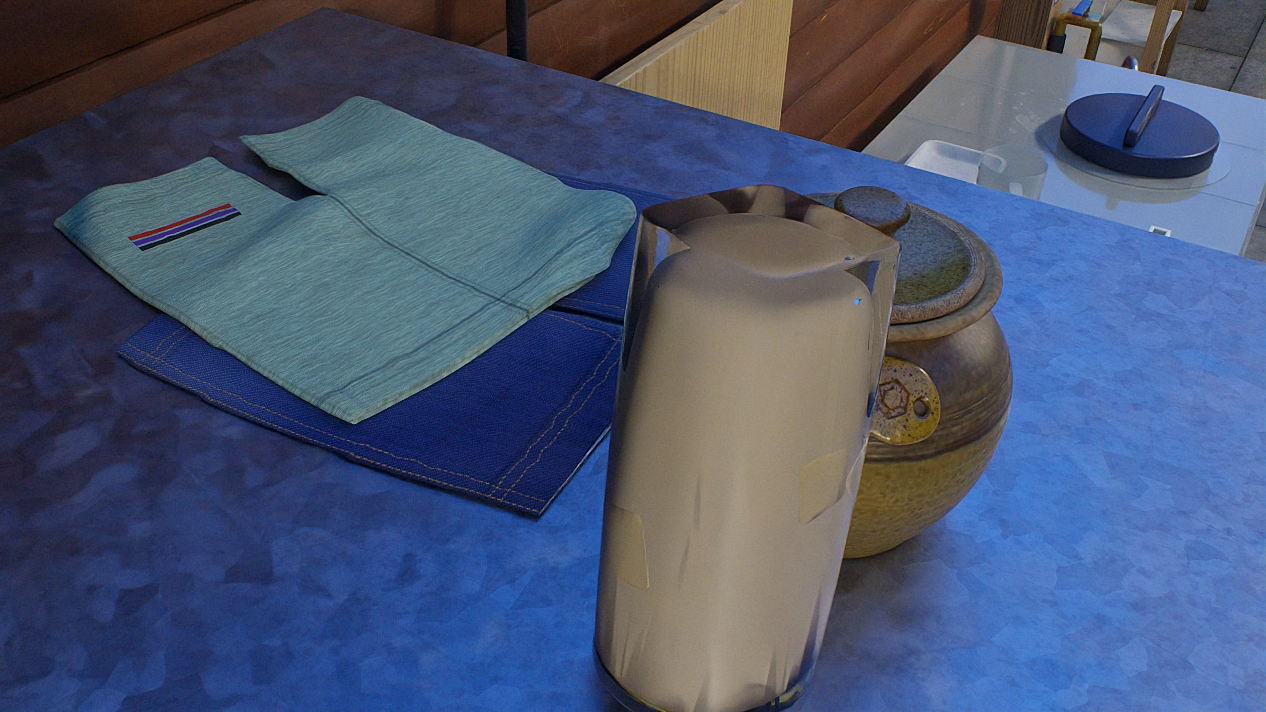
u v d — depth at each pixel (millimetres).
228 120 700
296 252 568
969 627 415
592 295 563
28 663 390
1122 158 1870
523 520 449
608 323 551
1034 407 513
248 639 400
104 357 519
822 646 406
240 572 424
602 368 516
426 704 382
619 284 572
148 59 777
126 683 385
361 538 439
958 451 395
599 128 708
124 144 673
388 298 548
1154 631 417
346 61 772
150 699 380
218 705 379
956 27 2451
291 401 495
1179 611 424
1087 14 2445
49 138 675
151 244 583
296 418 487
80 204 604
